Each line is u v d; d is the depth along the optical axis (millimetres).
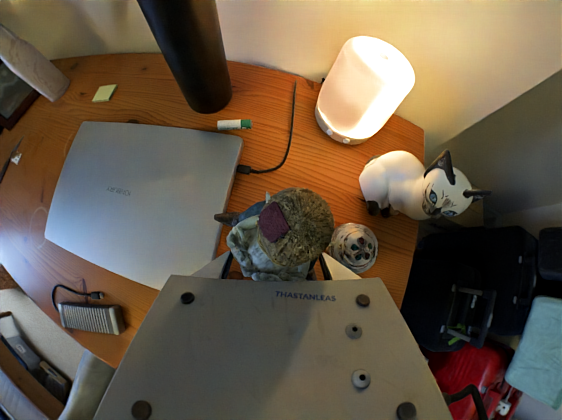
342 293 77
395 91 156
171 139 229
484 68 147
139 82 264
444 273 536
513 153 514
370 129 221
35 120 233
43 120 235
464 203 131
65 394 569
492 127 486
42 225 203
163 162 223
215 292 75
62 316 168
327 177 256
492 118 454
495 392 257
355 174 261
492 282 470
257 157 253
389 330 58
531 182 565
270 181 249
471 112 222
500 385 287
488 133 521
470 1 88
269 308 70
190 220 213
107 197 208
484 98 186
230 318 64
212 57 167
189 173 223
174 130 232
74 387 259
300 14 192
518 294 356
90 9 169
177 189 218
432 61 185
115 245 198
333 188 254
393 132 282
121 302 202
